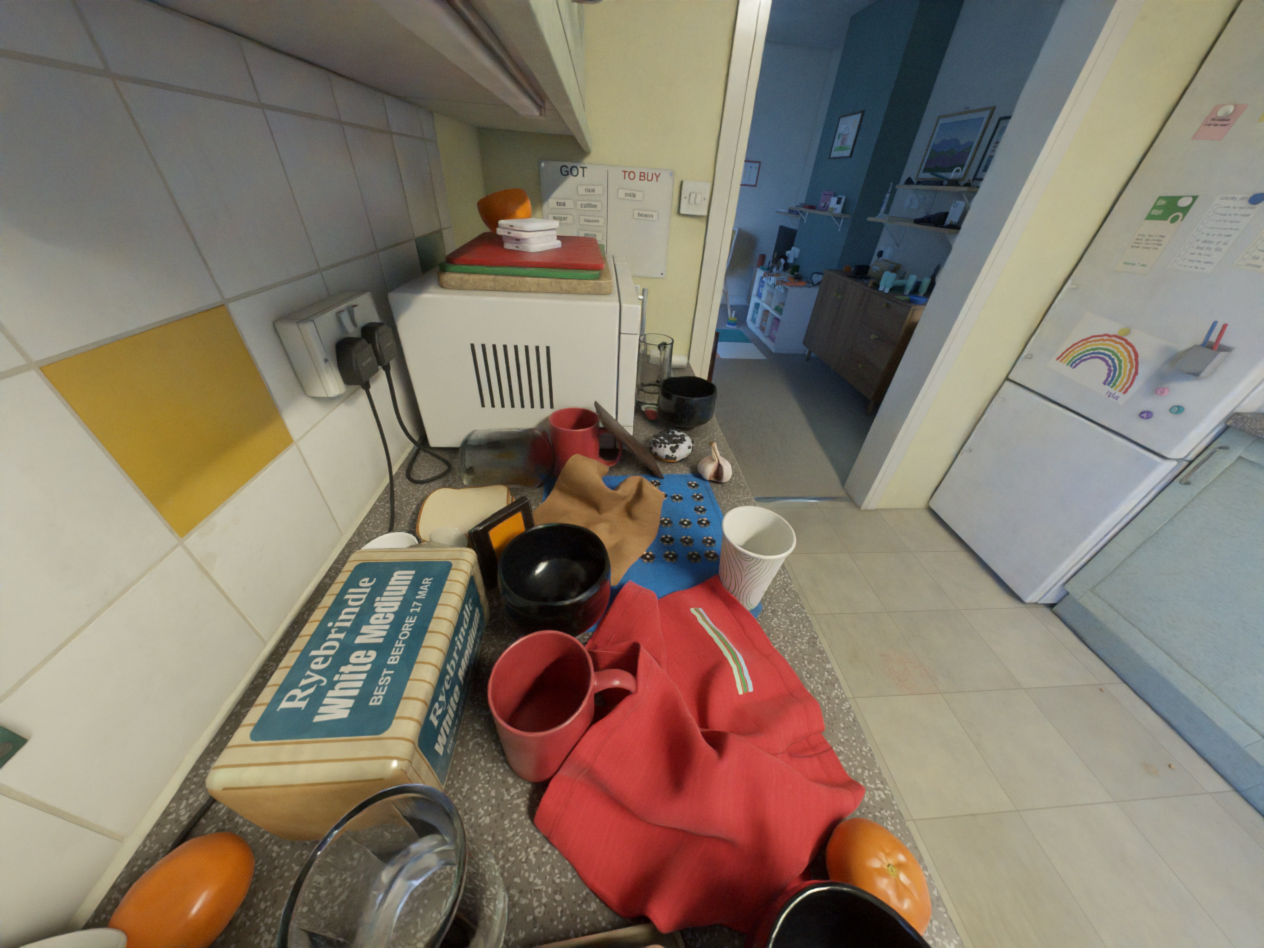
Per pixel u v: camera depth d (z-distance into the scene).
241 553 0.382
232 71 0.368
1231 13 1.084
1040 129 1.228
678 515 0.614
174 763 0.322
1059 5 2.058
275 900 0.274
